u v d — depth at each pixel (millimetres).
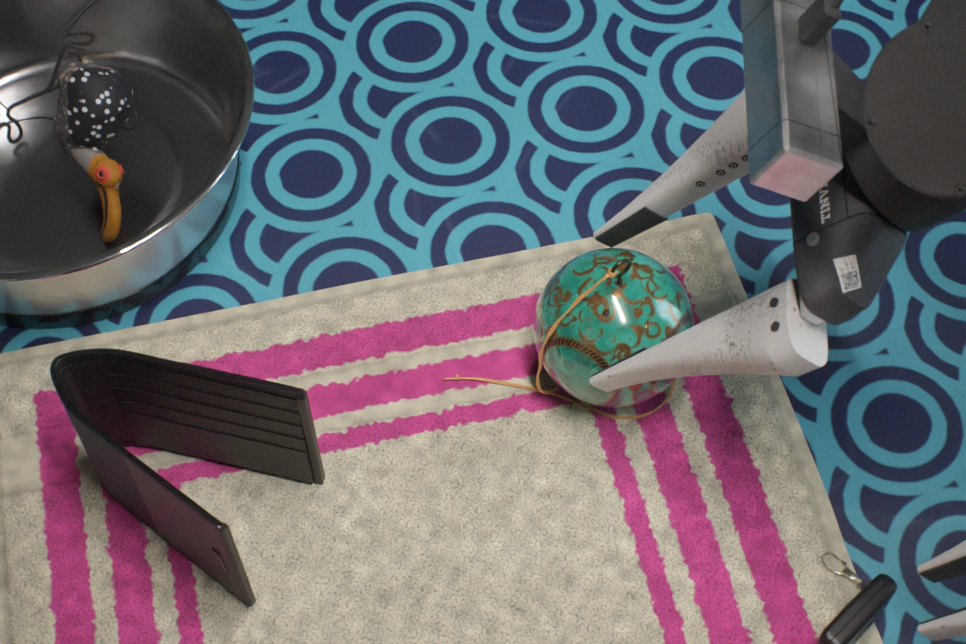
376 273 774
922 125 477
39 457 711
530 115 833
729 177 661
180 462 709
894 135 484
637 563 679
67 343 747
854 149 557
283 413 649
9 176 806
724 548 682
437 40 865
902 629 663
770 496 697
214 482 703
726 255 774
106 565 680
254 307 758
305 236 788
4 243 781
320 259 779
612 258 684
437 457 710
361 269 775
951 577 619
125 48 847
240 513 694
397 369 737
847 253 563
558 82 846
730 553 681
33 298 725
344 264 777
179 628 663
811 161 512
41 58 848
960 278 769
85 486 703
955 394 731
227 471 707
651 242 779
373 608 668
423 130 827
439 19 874
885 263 569
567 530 688
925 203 553
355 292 763
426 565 679
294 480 704
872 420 723
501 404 726
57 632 662
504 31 869
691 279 766
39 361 741
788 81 524
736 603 667
